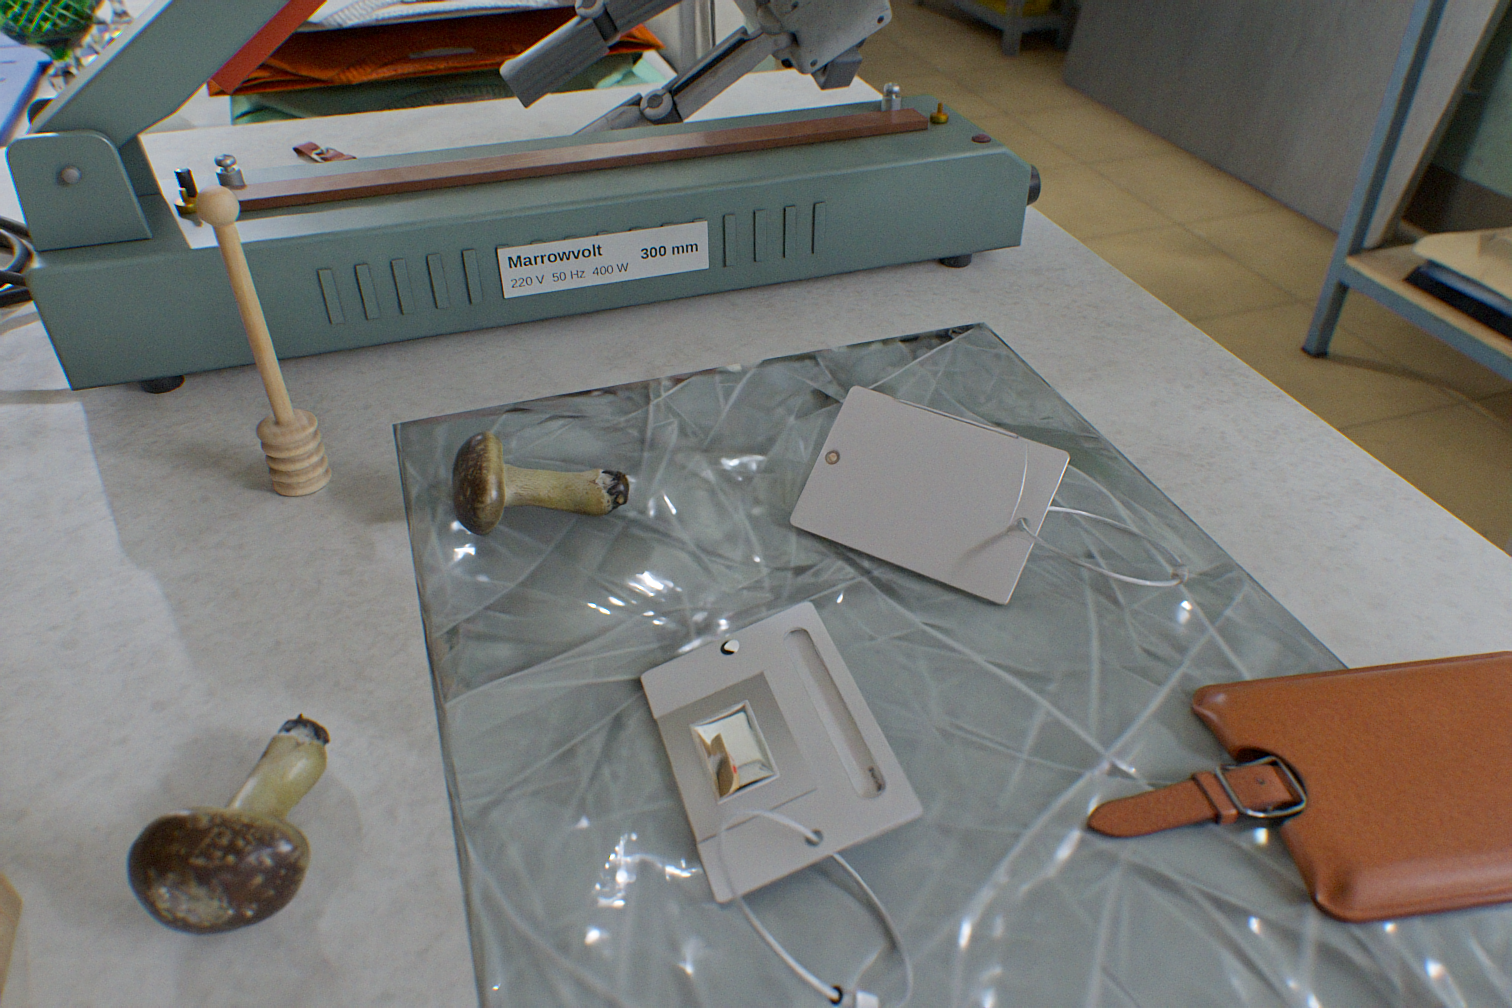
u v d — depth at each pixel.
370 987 0.259
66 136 0.412
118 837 0.292
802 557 0.380
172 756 0.313
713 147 0.511
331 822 0.295
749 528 0.392
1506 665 0.330
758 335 0.503
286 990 0.258
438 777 0.306
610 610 0.359
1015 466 0.371
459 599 0.364
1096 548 0.383
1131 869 0.283
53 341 0.436
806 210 0.506
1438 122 2.284
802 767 0.295
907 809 0.278
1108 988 0.258
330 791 0.303
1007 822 0.294
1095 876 0.281
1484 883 0.275
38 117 0.434
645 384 0.470
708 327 0.509
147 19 0.413
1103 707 0.326
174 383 0.465
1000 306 0.524
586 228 0.478
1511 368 1.709
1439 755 0.302
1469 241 1.802
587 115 0.740
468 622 0.355
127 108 0.420
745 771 0.296
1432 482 1.773
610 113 0.596
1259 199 2.678
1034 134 3.042
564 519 0.397
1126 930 0.269
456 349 0.493
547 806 0.298
